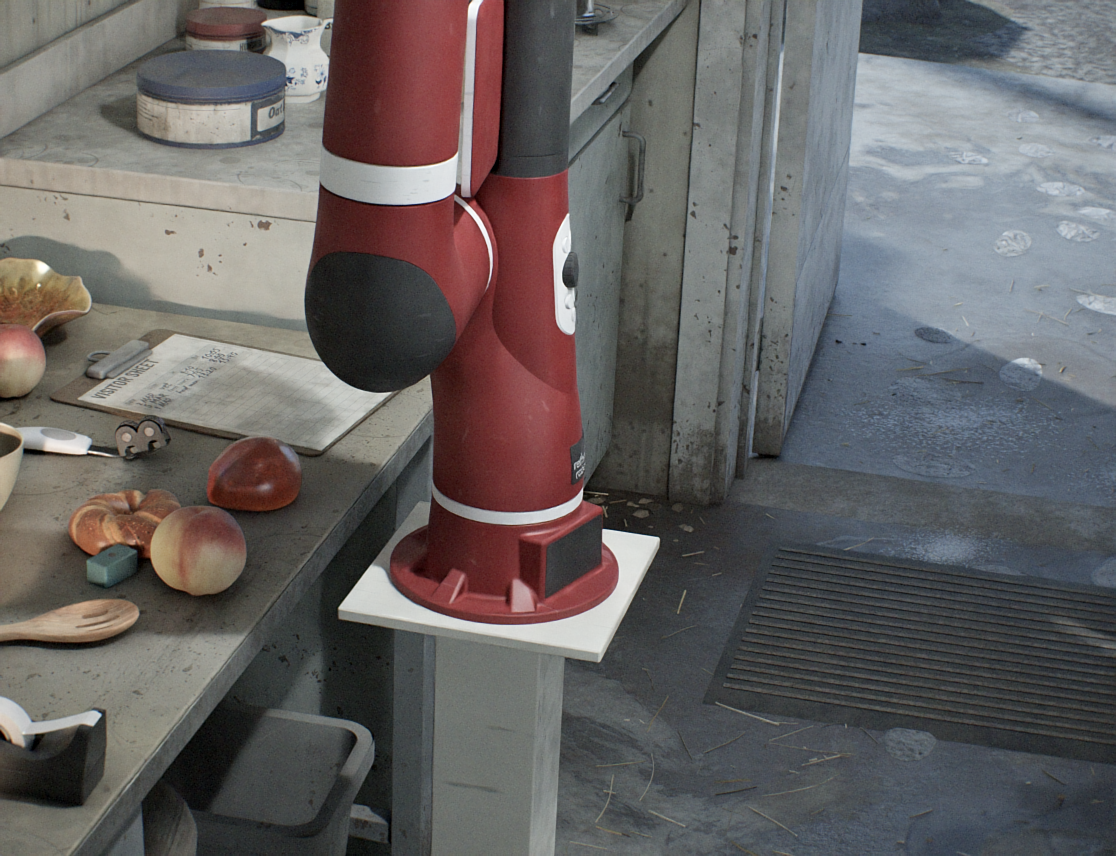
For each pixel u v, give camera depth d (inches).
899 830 122.81
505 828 87.82
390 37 69.18
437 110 70.53
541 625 82.33
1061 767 129.25
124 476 89.52
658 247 153.96
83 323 104.13
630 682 136.53
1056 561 153.59
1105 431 174.41
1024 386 181.73
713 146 149.81
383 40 69.22
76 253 107.76
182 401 96.03
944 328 192.97
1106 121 256.40
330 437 93.42
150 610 79.68
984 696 136.11
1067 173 236.55
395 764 109.15
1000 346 189.80
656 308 155.56
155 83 108.73
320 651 112.35
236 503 86.70
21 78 110.68
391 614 82.53
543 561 82.34
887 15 295.85
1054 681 138.07
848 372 182.91
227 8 121.06
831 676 137.76
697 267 153.08
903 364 185.04
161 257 106.72
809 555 152.53
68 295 102.16
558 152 78.93
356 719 113.28
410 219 71.43
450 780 87.62
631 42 131.82
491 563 82.81
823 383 180.56
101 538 82.50
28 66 111.22
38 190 107.08
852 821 123.51
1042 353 188.83
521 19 76.58
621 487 160.96
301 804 106.75
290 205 104.17
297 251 104.91
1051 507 161.06
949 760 129.66
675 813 123.64
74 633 76.58
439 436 83.05
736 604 146.19
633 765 128.00
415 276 72.31
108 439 92.63
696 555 152.27
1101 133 251.62
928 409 176.61
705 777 127.14
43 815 67.46
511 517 82.25
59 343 101.80
